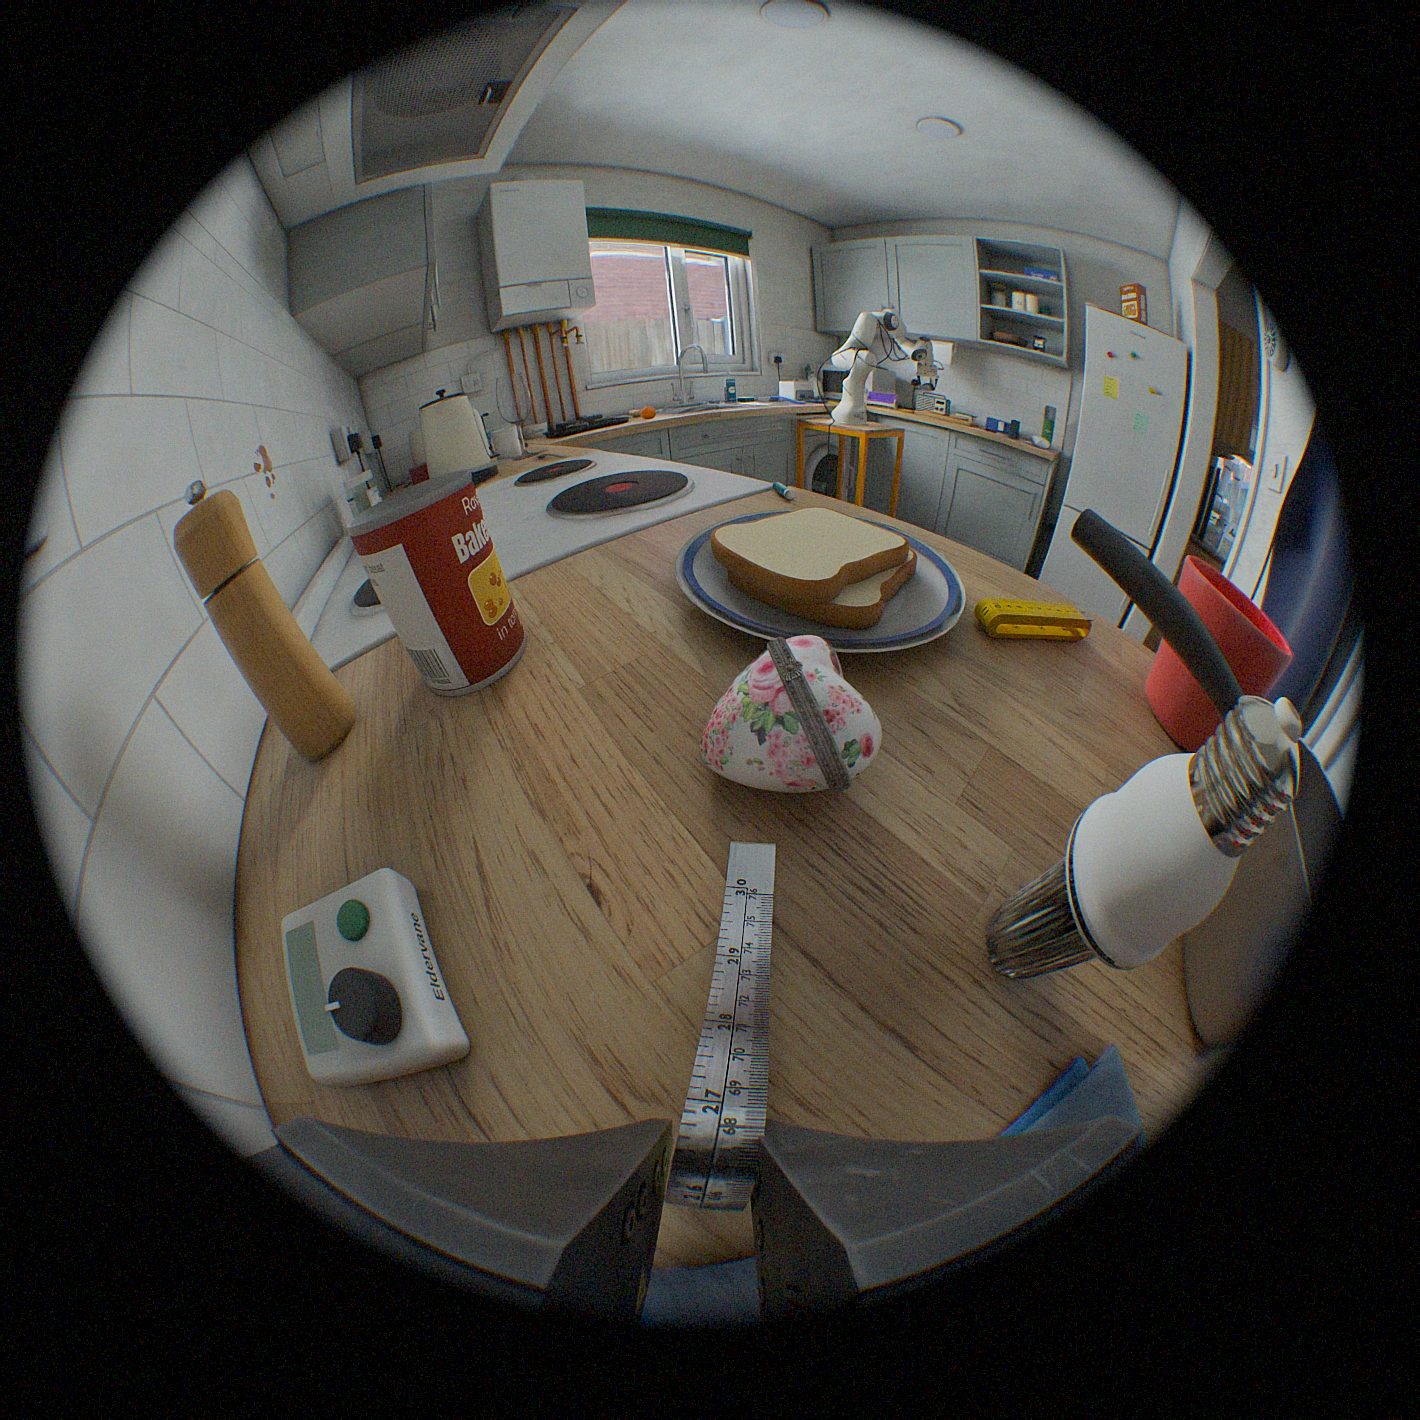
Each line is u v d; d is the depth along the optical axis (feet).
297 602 1.008
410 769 0.519
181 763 0.255
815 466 6.422
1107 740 0.406
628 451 4.412
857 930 0.316
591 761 0.524
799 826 0.424
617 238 3.745
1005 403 5.120
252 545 0.362
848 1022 0.240
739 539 0.810
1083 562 4.096
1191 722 0.292
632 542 1.108
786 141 2.014
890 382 6.674
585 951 0.324
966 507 5.796
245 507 0.665
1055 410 4.025
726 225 4.367
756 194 3.940
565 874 0.396
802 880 0.371
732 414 4.800
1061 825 0.335
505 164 1.942
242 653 0.361
